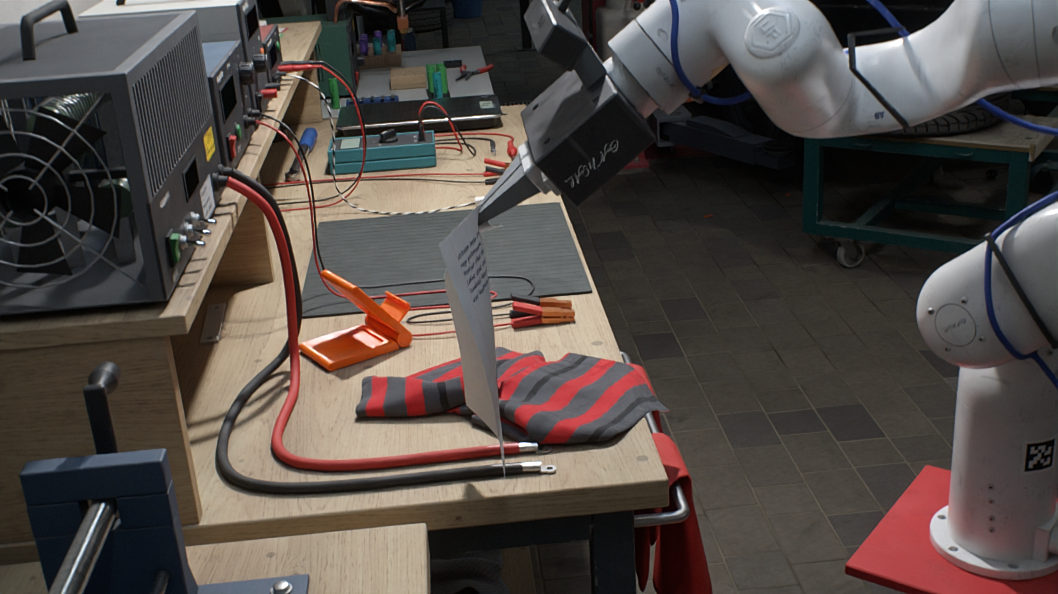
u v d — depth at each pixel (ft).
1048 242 3.026
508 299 5.002
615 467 3.698
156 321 3.285
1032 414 3.502
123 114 3.124
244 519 3.544
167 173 3.468
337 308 5.000
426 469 3.753
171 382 3.364
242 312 5.055
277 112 5.532
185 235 3.610
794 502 8.690
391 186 6.654
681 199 15.420
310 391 4.315
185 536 3.534
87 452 3.417
